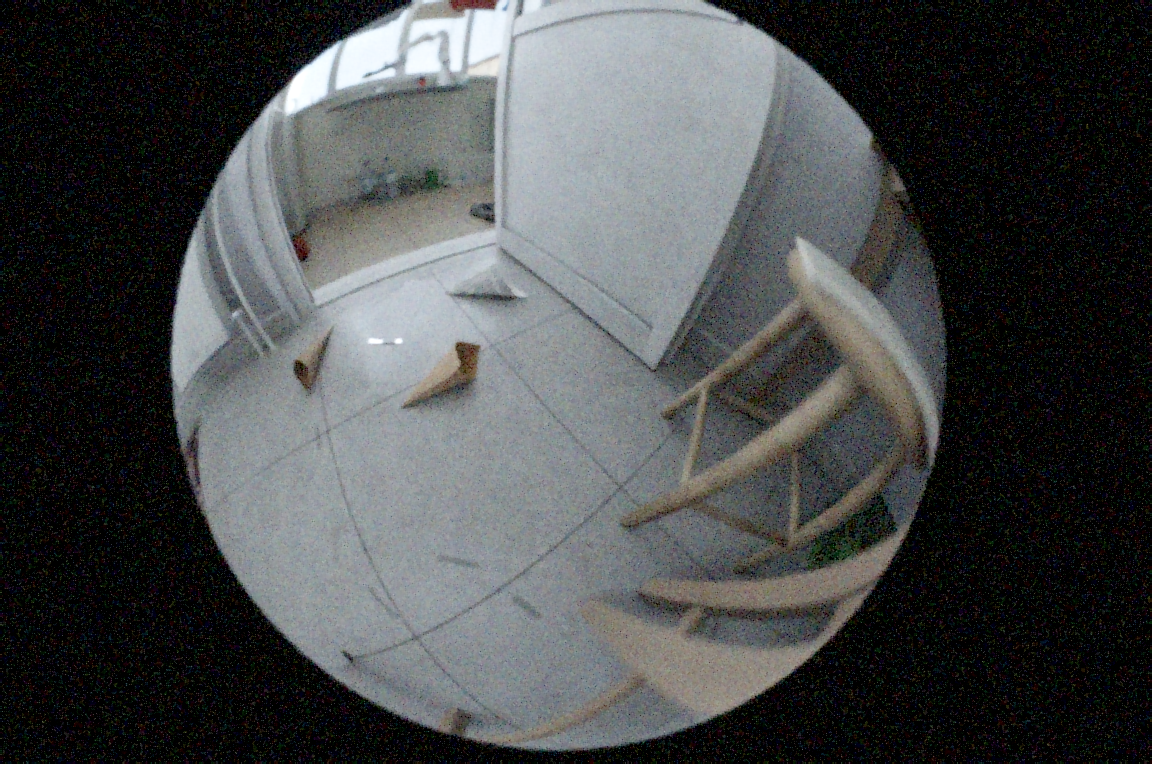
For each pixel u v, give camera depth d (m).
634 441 0.514
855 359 0.104
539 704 0.171
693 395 0.453
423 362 0.589
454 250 0.967
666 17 0.159
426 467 0.428
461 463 0.445
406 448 0.445
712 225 0.367
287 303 0.564
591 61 0.339
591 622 0.223
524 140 0.626
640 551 0.369
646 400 0.587
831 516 0.181
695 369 0.674
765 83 0.155
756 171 0.284
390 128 1.377
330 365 0.542
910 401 0.060
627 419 0.548
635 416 0.555
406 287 0.788
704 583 0.204
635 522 0.366
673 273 0.488
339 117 0.998
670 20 0.161
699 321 0.673
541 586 0.322
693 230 0.411
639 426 0.539
